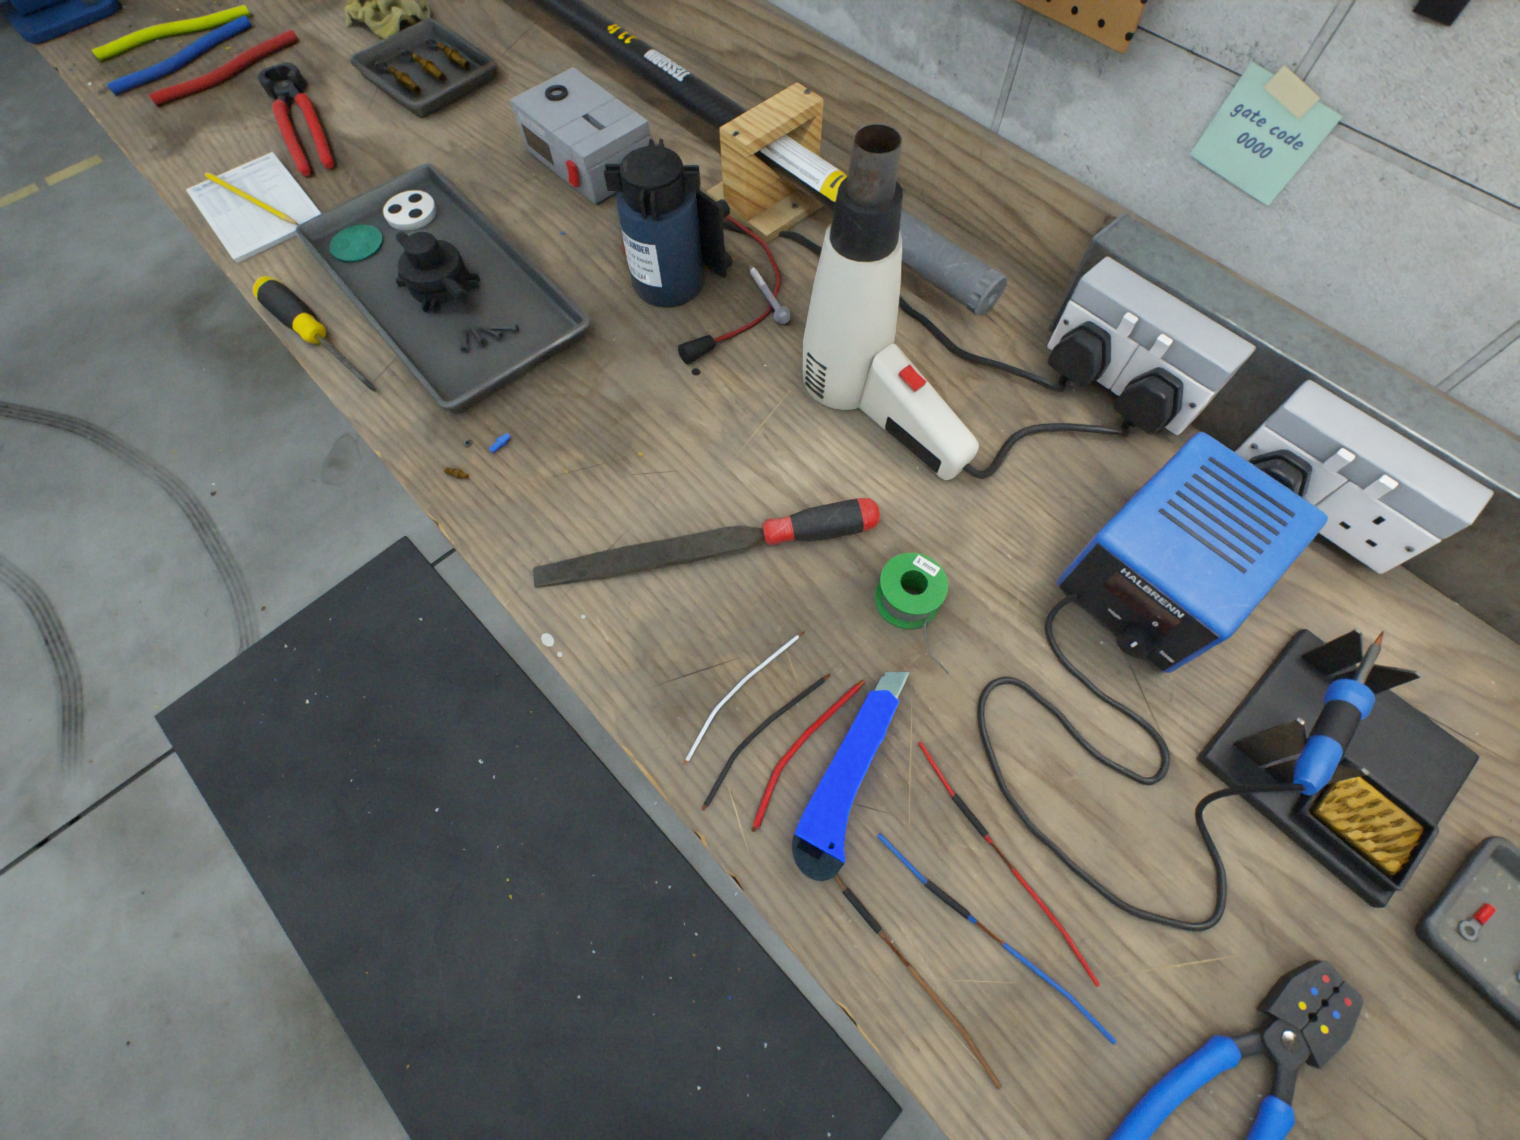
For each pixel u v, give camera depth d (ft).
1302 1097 1.484
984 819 1.731
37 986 4.178
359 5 3.211
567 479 2.172
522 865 4.415
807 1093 3.894
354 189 2.767
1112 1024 1.544
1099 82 2.033
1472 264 1.675
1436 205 1.657
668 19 3.109
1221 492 1.759
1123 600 1.780
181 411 6.014
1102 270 2.054
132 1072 3.988
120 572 5.357
